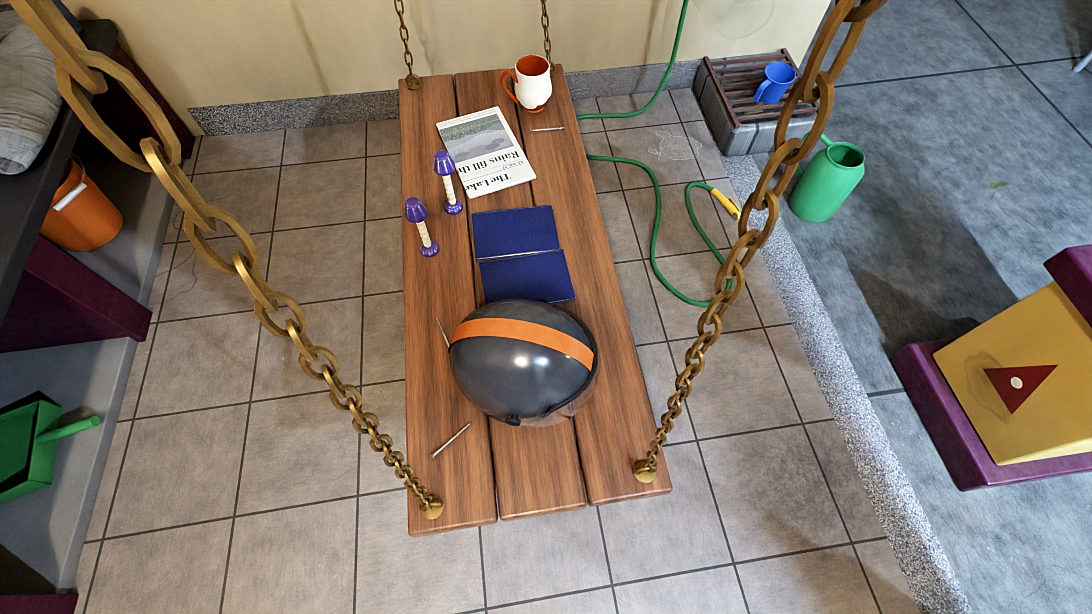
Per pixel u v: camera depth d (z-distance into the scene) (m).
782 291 1.605
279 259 1.654
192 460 1.346
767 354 1.501
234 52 1.675
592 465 0.924
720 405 1.425
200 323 1.540
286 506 1.292
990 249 1.686
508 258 1.129
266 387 1.444
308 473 1.331
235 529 1.266
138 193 1.732
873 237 1.708
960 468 1.302
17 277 1.122
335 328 1.534
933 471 1.343
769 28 1.907
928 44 2.203
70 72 0.146
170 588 1.206
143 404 1.419
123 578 1.216
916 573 1.228
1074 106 2.014
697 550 1.248
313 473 1.331
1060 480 1.335
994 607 1.197
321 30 1.656
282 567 1.226
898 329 1.543
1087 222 1.741
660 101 2.028
